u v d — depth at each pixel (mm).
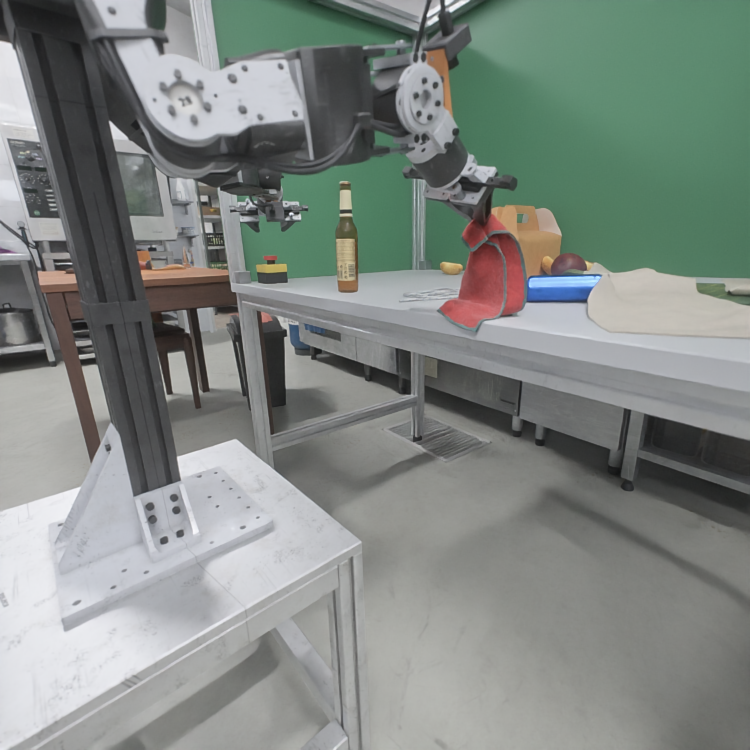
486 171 504
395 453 1843
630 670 907
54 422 2300
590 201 1186
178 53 3938
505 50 1299
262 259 1379
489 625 1011
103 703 411
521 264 570
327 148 398
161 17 352
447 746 780
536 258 1175
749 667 915
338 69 370
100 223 484
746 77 906
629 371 438
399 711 836
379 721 821
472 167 483
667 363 401
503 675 899
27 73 430
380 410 1764
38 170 2957
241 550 581
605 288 664
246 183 784
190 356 2334
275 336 2256
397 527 1361
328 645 973
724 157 953
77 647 453
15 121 3417
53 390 2831
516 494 1521
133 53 314
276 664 935
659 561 1200
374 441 1962
